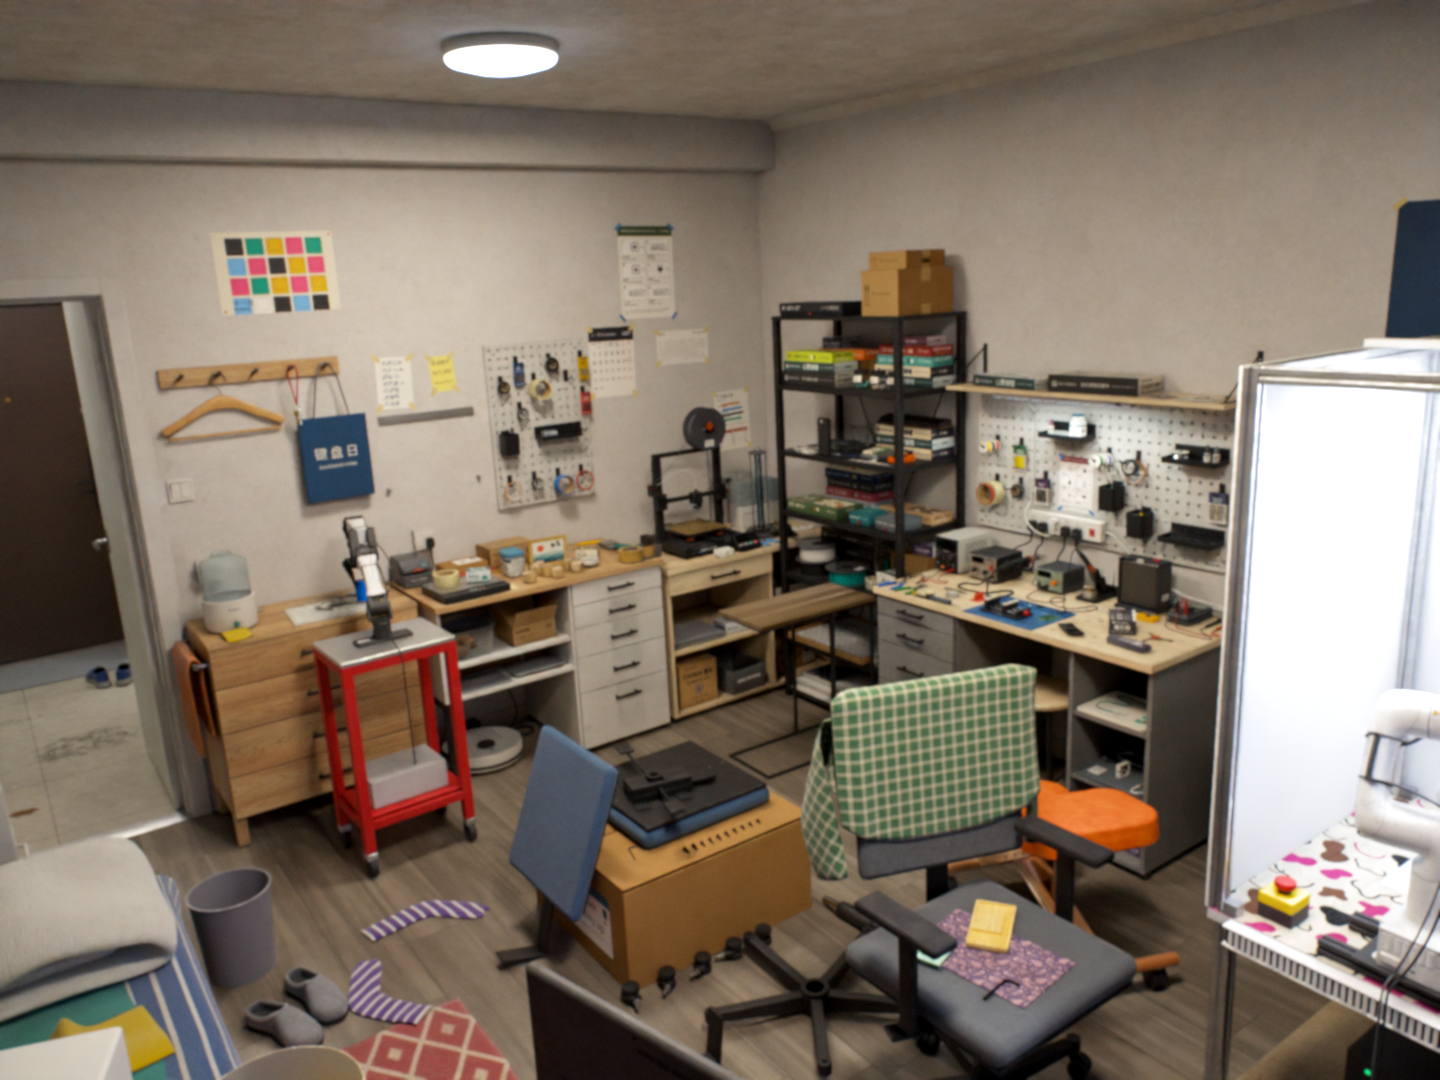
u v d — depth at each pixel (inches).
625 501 204.76
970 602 157.72
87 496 248.54
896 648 167.03
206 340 158.04
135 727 204.63
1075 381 150.65
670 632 189.64
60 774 185.58
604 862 123.97
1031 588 163.04
